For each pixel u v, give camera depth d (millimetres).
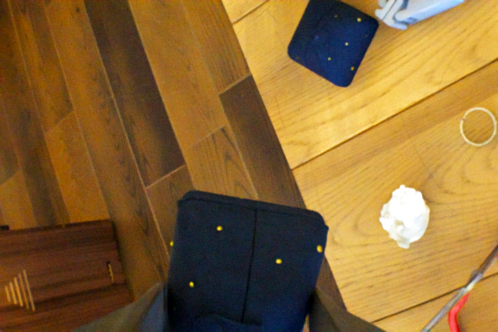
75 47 1906
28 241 1557
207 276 233
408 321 532
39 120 1999
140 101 1763
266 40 605
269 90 604
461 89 507
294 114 590
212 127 1633
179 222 248
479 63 498
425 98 527
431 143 521
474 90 501
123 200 1801
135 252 1780
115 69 1814
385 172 543
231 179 1603
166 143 1714
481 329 497
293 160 591
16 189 2070
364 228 554
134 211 1779
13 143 2076
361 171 555
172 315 252
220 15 1617
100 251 1741
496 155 492
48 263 1584
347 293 562
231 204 257
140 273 1771
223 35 1612
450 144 512
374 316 549
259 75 609
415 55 527
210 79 1635
